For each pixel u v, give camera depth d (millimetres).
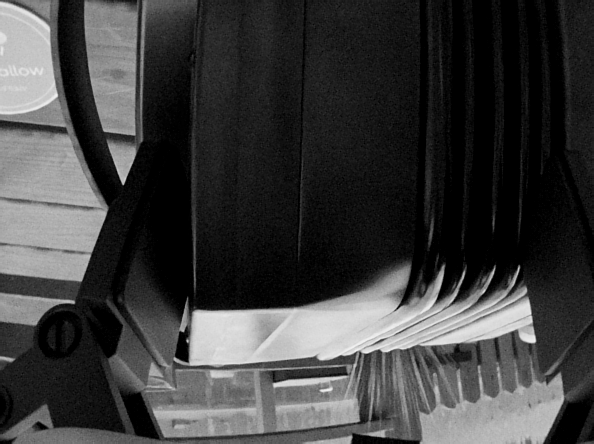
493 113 100
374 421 1266
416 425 1347
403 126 94
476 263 107
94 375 67
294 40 87
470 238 108
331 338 133
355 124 91
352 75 90
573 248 78
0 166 319
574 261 77
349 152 92
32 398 69
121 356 77
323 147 90
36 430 73
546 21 101
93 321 79
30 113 269
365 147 92
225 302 89
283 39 86
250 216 89
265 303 91
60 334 73
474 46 96
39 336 72
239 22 84
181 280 104
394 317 112
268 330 111
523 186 103
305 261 92
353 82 90
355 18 89
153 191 89
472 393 1525
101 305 74
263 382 1774
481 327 159
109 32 221
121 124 298
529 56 105
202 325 100
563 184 83
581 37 104
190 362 165
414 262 100
